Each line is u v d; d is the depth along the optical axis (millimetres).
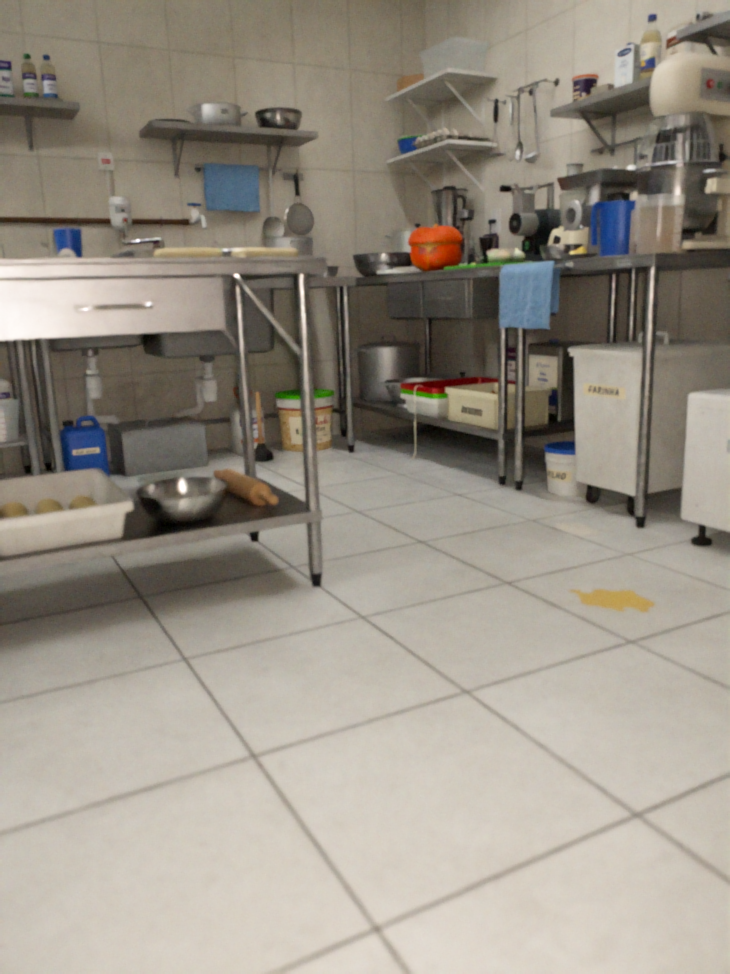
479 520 2792
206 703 1580
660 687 1582
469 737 1427
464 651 1771
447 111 4365
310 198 4319
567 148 3602
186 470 3798
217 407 4300
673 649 1746
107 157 3782
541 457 3820
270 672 1702
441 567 2323
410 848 1145
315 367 4523
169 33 3834
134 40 3769
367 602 2075
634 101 3110
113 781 1331
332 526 2780
